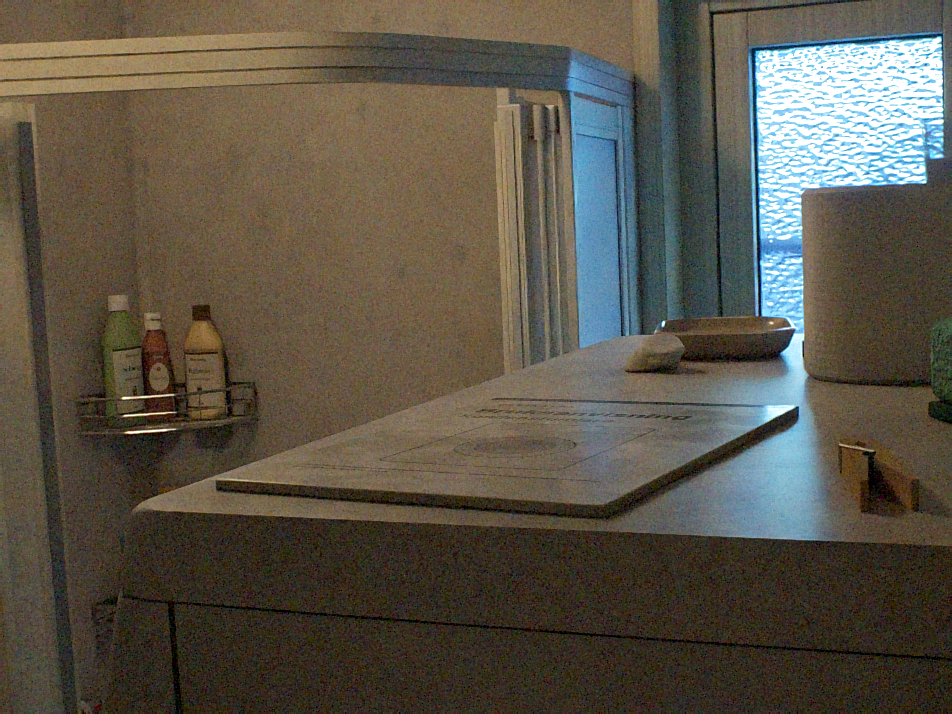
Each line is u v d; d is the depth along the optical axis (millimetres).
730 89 2073
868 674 371
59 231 2182
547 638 406
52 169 2165
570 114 1674
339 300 2250
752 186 2079
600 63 1812
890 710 370
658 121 2008
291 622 438
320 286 2260
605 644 399
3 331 1471
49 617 1515
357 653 430
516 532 404
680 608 388
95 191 2266
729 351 811
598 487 437
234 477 482
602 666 400
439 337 2190
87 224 2247
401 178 2184
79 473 2226
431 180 2165
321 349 2272
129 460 2351
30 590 1505
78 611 2221
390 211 2198
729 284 2107
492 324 2154
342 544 427
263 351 2314
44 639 1518
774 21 2037
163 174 2349
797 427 559
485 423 582
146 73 1417
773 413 574
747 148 2074
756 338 805
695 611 386
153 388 2313
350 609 428
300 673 439
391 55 1469
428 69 1508
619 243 1940
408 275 2199
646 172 2023
